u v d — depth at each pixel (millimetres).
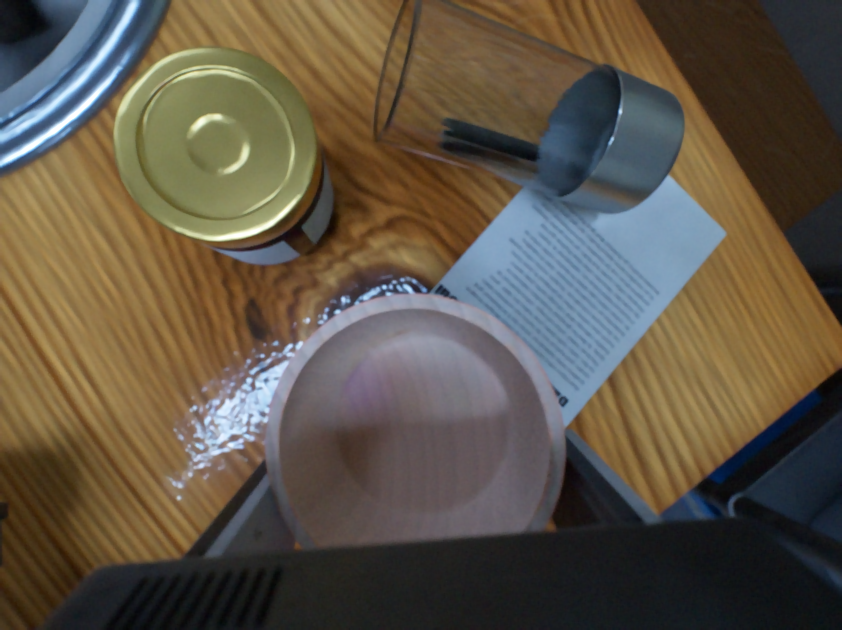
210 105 166
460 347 132
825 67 633
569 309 290
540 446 109
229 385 266
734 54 609
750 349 305
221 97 166
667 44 598
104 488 258
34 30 362
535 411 111
